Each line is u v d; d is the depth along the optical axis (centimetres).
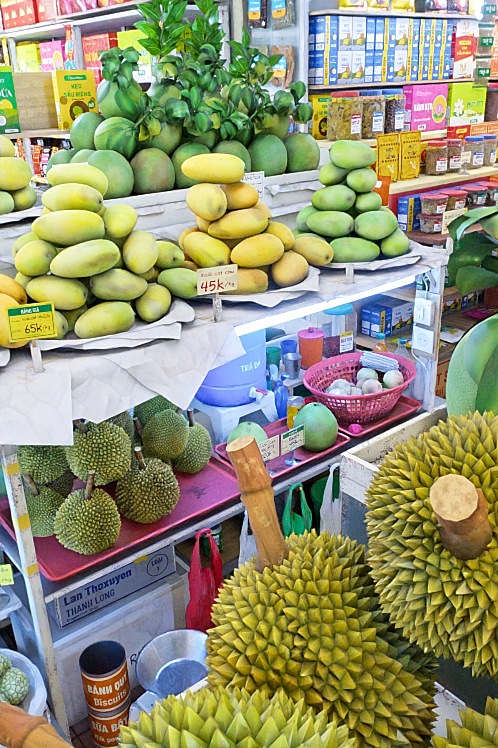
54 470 187.8
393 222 225.9
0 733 41.8
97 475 179.9
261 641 50.0
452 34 360.1
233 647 51.4
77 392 153.7
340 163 222.3
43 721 42.3
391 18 325.7
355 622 50.1
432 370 248.6
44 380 150.3
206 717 38.0
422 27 340.4
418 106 337.8
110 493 210.6
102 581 202.9
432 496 33.1
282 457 226.9
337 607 51.2
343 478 70.9
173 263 189.8
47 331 150.4
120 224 170.5
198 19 271.5
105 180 179.6
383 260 220.0
